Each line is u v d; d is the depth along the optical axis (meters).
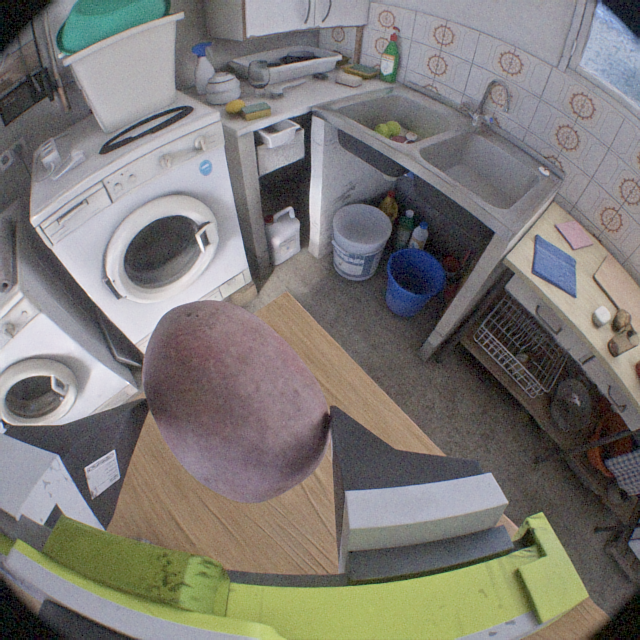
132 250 1.252
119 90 0.620
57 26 0.459
